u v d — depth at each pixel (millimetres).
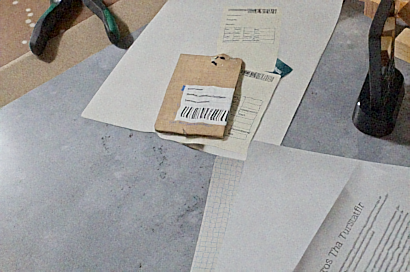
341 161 565
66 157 581
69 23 724
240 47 682
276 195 544
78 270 499
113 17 699
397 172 557
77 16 733
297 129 599
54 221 532
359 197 540
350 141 587
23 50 692
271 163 566
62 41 699
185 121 602
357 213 529
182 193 549
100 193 551
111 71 662
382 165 562
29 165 575
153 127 604
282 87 638
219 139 591
